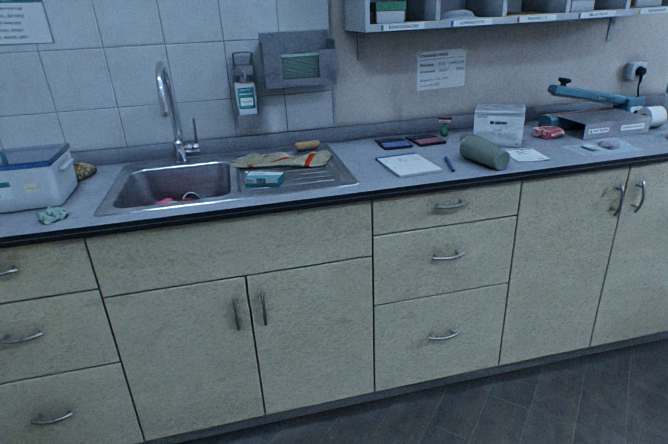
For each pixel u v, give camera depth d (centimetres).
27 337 126.3
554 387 180.6
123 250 126.2
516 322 171.0
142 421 150.2
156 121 169.9
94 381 140.3
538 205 152.1
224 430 167.4
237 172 155.0
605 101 187.5
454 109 195.5
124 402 145.7
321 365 158.0
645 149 157.7
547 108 203.1
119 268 128.0
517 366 189.4
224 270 135.5
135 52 159.6
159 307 135.5
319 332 152.3
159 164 167.1
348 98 183.4
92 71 159.0
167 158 174.7
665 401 172.4
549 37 192.5
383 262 147.1
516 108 166.1
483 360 175.0
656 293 181.8
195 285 135.3
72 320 130.9
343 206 136.1
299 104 179.2
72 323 131.3
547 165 147.3
